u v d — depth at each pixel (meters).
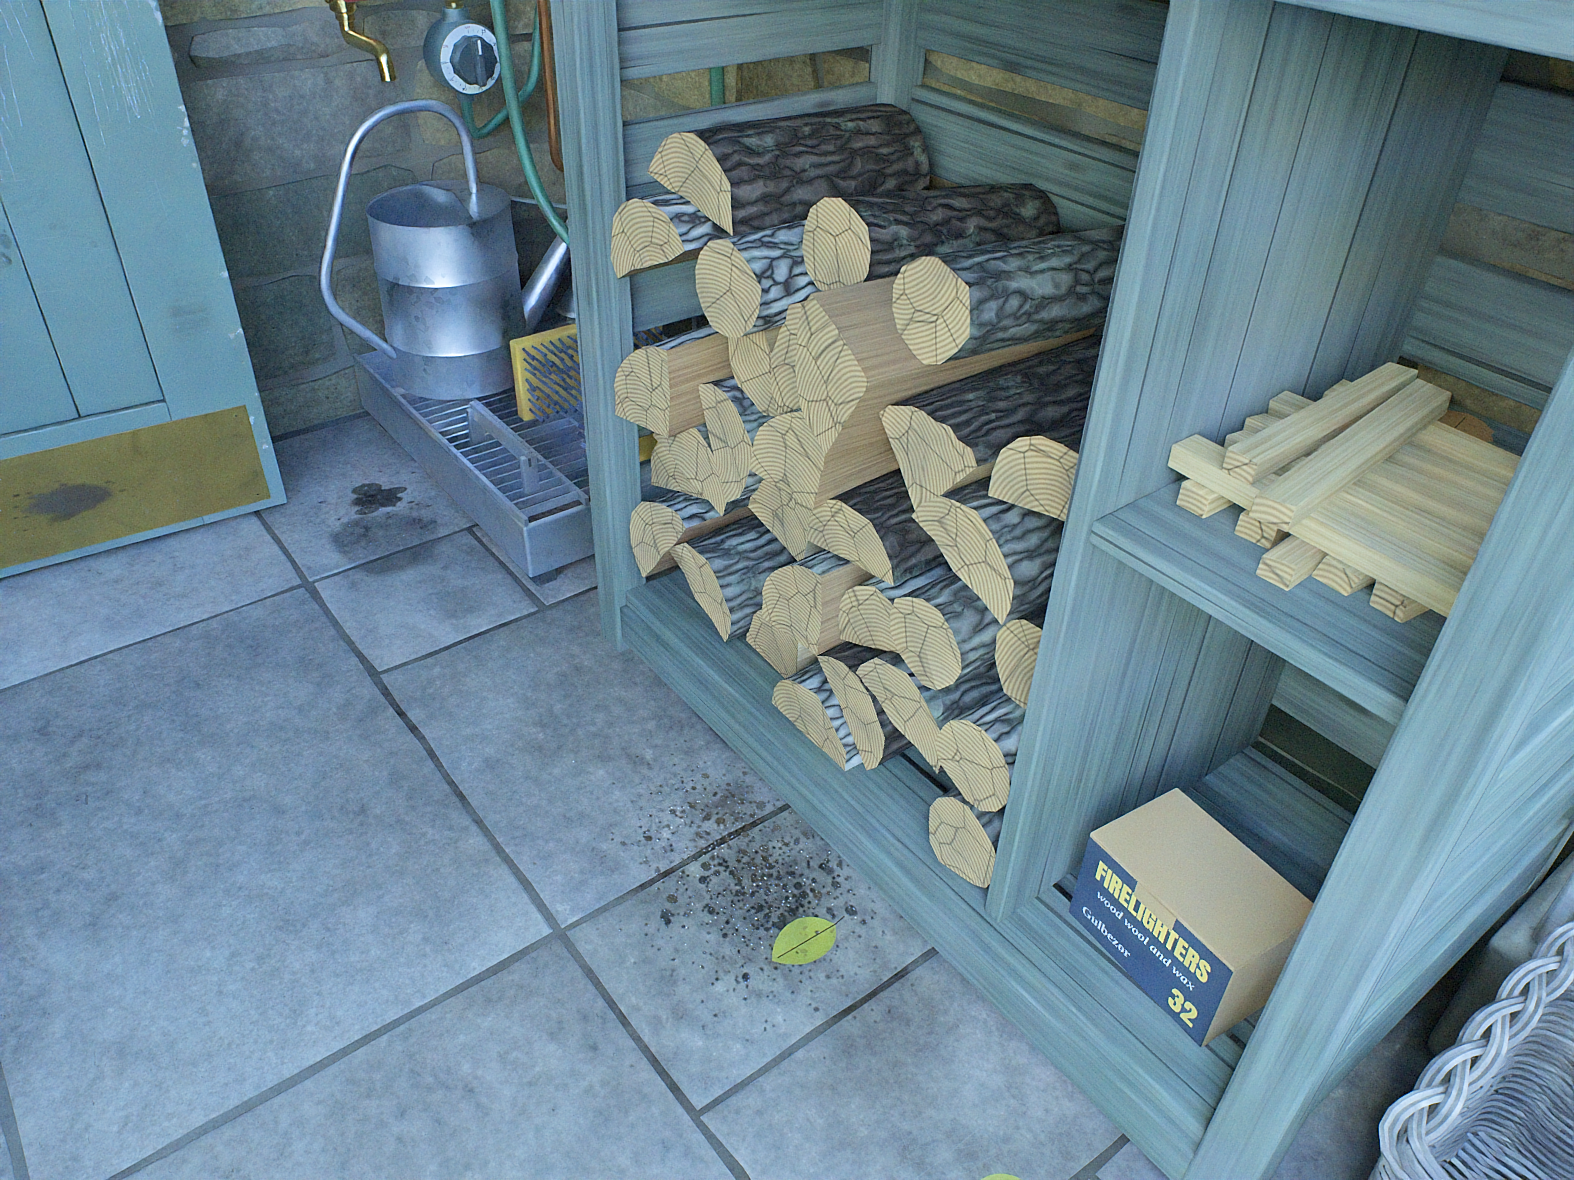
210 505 1.556
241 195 1.593
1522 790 0.678
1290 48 0.629
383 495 1.663
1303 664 0.655
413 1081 0.952
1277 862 1.050
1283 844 1.077
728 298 1.022
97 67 1.238
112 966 1.030
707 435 1.177
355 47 1.470
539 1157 0.905
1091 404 0.707
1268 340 0.776
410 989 1.021
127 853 1.133
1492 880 0.795
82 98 1.245
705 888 1.120
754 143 1.038
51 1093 0.933
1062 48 1.078
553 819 1.185
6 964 1.028
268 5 1.497
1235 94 0.619
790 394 1.061
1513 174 0.815
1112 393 0.691
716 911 1.099
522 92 1.688
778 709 1.196
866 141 1.112
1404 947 0.692
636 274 1.178
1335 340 0.839
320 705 1.311
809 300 0.943
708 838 1.168
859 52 1.351
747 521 1.280
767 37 1.136
